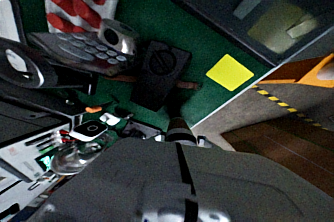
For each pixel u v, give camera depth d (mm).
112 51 92
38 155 172
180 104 201
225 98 182
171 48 107
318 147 667
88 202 51
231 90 170
